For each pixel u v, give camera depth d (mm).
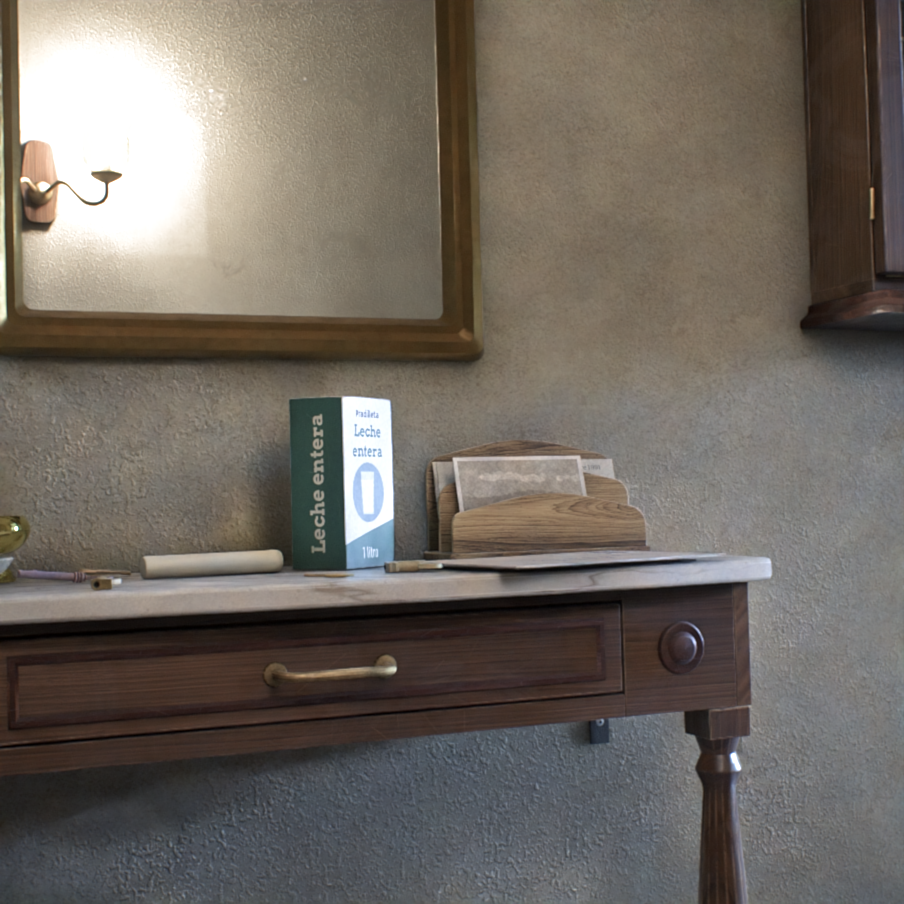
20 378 1433
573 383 1671
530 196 1659
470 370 1621
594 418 1679
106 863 1446
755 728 1746
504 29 1655
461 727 1303
